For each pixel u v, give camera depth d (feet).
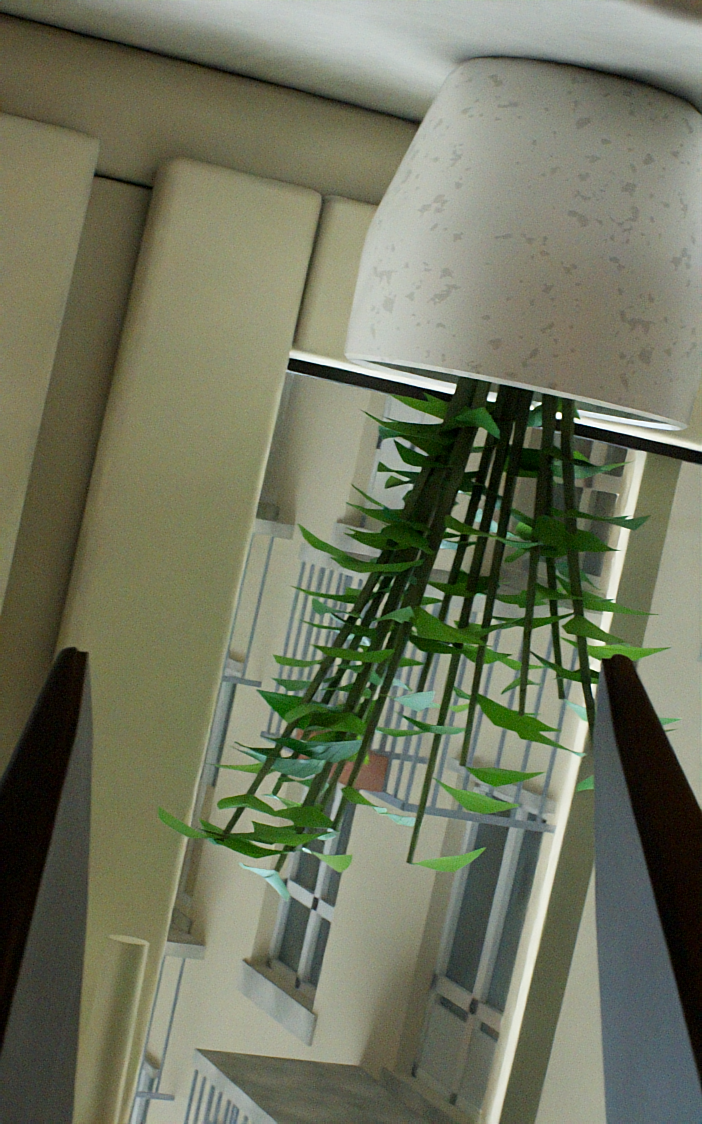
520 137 2.471
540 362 2.443
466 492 2.763
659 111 2.498
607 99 2.476
